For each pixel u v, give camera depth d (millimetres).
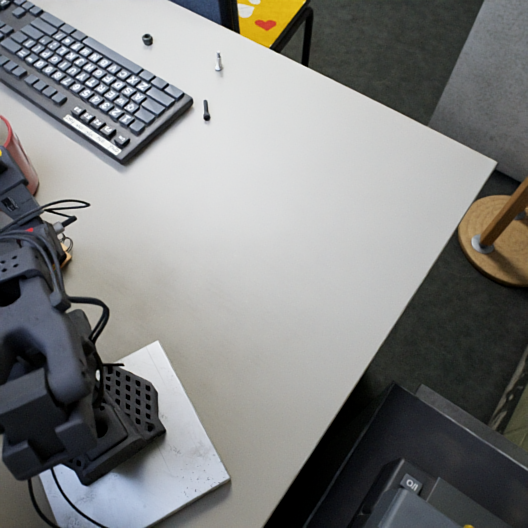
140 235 599
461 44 1842
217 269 577
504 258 1397
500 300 1361
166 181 636
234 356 529
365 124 679
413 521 429
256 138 668
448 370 1272
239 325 546
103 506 447
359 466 609
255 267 578
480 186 631
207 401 508
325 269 577
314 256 585
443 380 1260
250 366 524
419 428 629
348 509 586
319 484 719
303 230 601
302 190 629
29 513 459
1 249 367
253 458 482
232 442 489
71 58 709
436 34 1867
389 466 560
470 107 1463
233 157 653
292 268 578
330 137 669
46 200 623
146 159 652
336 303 557
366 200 621
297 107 694
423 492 519
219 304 557
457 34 1868
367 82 1748
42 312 320
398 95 1719
